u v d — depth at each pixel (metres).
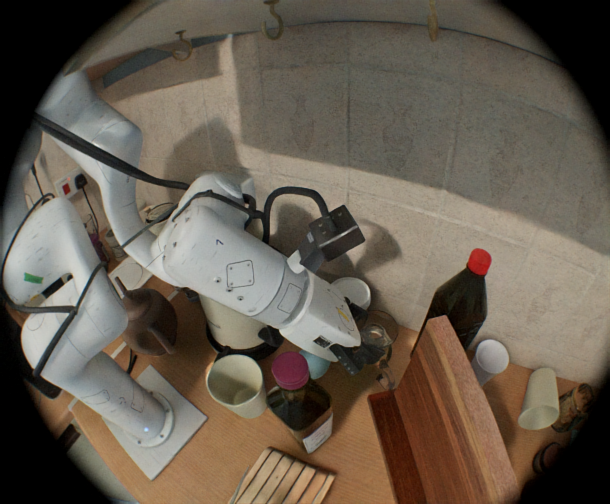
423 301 0.503
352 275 0.558
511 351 0.452
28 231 0.192
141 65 0.487
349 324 0.344
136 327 0.450
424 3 0.124
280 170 0.489
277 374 0.229
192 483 0.329
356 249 0.513
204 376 0.499
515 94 0.227
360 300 0.472
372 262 0.511
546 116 0.217
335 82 0.342
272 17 0.215
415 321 0.544
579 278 0.294
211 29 0.224
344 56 0.310
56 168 0.646
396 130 0.346
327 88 0.353
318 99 0.371
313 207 0.504
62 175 0.682
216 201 0.267
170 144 0.599
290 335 0.299
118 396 0.294
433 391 0.293
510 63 0.206
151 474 0.320
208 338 0.541
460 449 0.220
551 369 0.375
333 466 0.368
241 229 0.267
